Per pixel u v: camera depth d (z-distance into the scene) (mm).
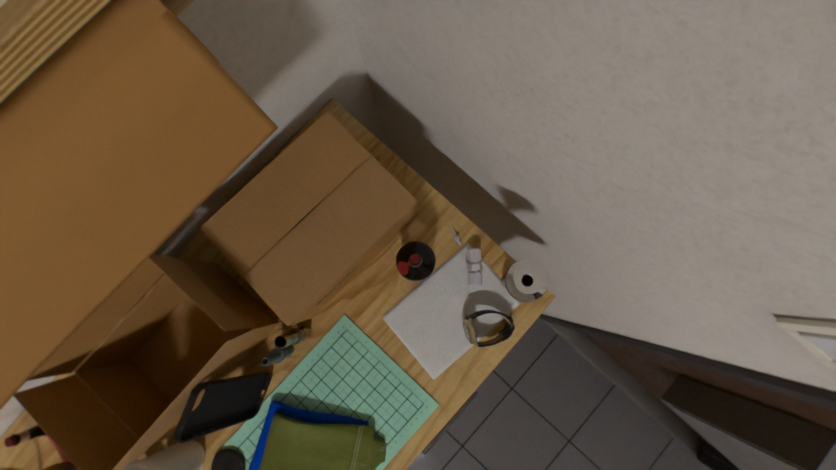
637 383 1387
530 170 514
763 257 315
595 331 948
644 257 470
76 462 412
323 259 505
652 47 239
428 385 585
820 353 347
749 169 258
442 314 599
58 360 461
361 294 606
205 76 252
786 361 417
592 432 1367
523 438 1366
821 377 390
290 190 519
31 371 316
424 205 626
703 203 317
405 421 575
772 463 668
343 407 578
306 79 565
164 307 572
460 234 619
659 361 986
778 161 237
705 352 563
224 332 596
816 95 193
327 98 648
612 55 266
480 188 742
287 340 501
